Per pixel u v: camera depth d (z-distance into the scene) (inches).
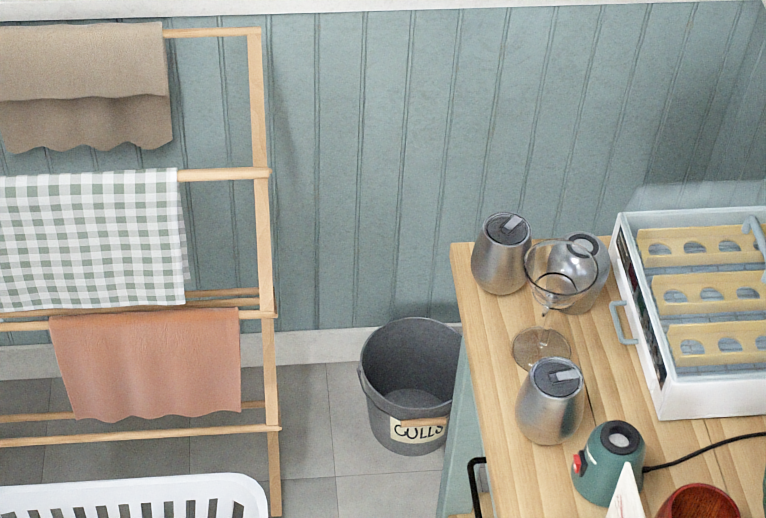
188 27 80.14
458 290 70.41
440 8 80.53
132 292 74.55
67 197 67.83
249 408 104.87
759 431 64.26
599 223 98.52
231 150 88.76
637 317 67.20
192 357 79.49
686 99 89.18
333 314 104.06
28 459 100.72
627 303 68.30
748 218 64.41
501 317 68.79
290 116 86.80
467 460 84.73
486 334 67.94
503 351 67.19
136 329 77.47
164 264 72.90
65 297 74.20
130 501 90.15
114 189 68.00
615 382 66.05
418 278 101.55
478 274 68.61
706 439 63.80
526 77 86.14
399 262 99.80
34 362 104.37
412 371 105.22
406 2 79.90
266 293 78.02
